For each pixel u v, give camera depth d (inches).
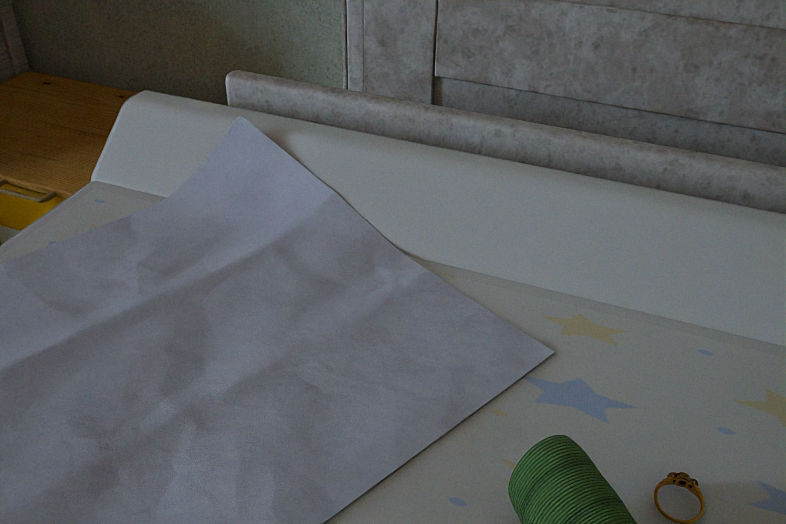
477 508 12.44
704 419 14.08
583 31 20.78
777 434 13.81
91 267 17.53
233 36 65.54
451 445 13.49
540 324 16.19
